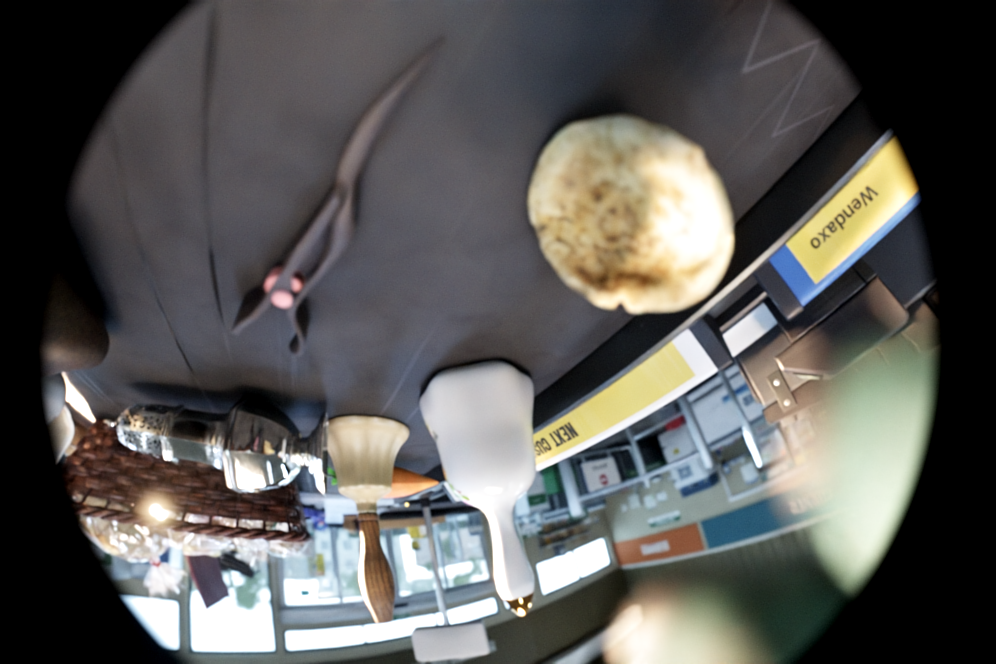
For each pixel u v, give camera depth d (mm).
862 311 109
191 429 129
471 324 152
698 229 66
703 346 155
